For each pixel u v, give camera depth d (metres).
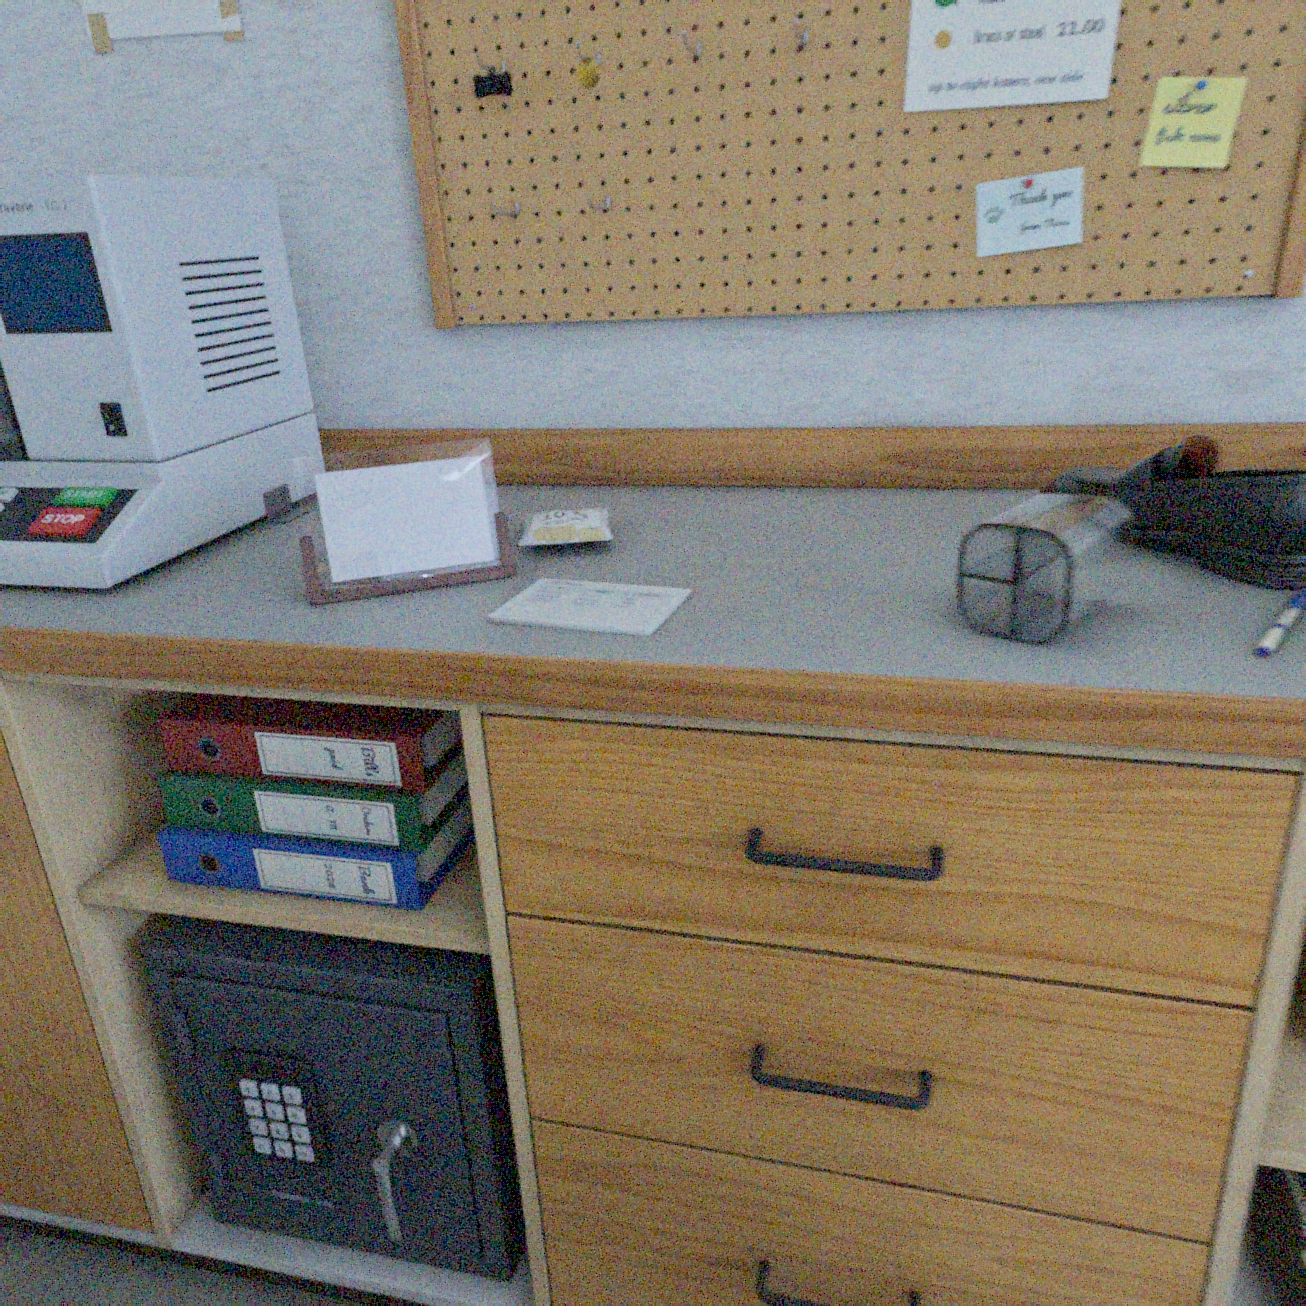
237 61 1.280
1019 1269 0.956
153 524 1.078
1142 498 0.973
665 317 1.240
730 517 1.175
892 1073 0.911
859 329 1.211
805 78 1.111
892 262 1.155
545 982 0.975
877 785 0.811
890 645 0.813
